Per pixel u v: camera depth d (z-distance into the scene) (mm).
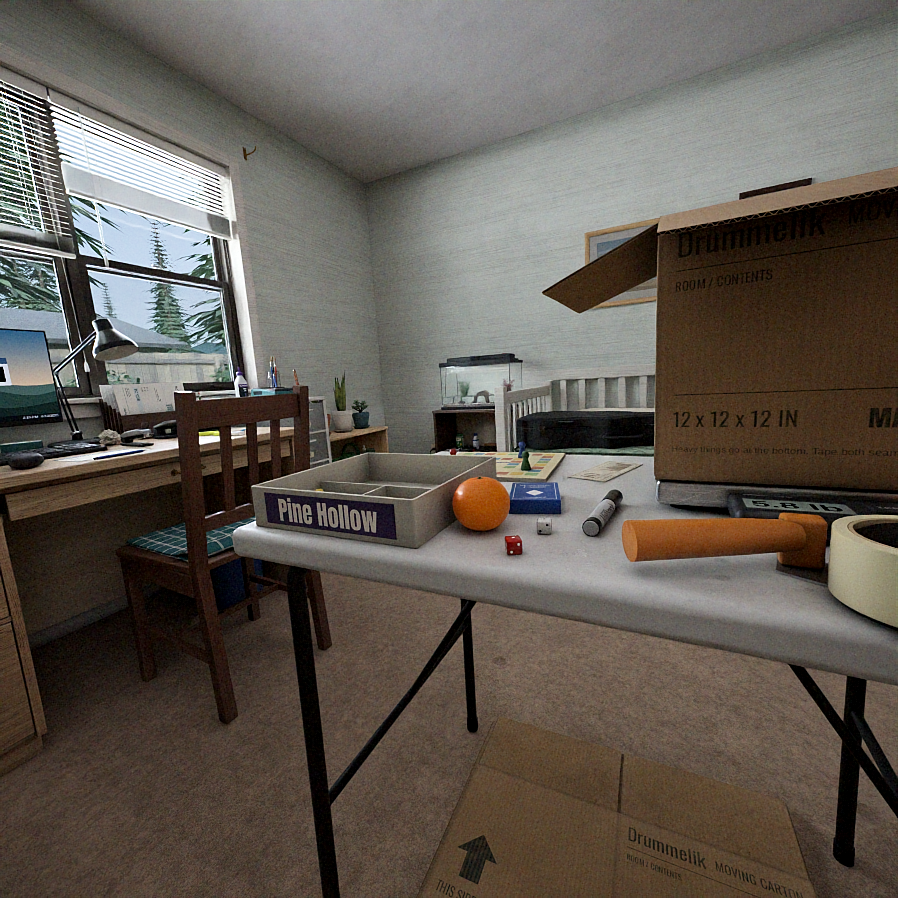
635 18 1950
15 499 1085
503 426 2114
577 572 389
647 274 713
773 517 425
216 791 1014
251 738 1159
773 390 467
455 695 1267
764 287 456
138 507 1921
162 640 1329
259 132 2503
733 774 981
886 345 423
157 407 1870
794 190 416
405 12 1841
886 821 871
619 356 2747
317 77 2191
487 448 3092
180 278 2206
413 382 3455
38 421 1507
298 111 2448
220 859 869
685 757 1028
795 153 2229
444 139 2814
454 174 3033
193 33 1891
